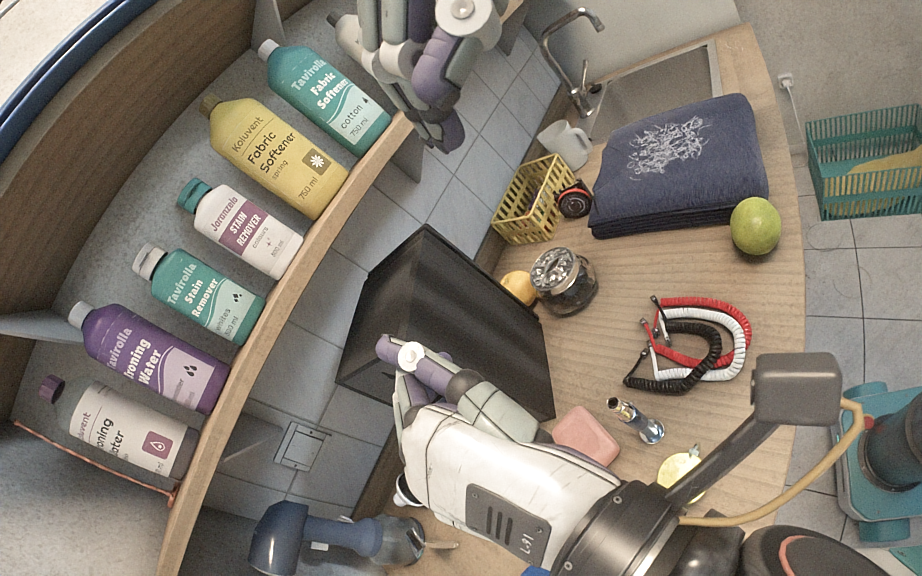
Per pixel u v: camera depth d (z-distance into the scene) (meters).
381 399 0.406
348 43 0.430
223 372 0.334
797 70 0.783
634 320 0.442
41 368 0.249
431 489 0.139
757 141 0.369
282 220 0.493
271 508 0.360
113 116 0.225
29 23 0.169
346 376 0.359
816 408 0.057
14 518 0.122
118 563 0.189
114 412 0.244
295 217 0.507
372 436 0.595
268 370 0.479
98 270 0.312
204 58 0.323
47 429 0.245
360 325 0.406
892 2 0.356
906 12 0.341
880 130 0.662
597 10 0.719
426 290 0.361
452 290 0.402
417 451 0.139
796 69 0.783
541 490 0.109
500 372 0.396
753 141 0.364
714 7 0.548
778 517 0.612
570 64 0.925
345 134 0.433
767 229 0.296
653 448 0.330
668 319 0.403
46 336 0.211
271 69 0.358
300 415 0.510
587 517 0.099
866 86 0.630
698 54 0.643
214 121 0.322
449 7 0.072
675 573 0.068
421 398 0.161
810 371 0.059
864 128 0.751
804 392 0.060
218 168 0.421
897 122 0.623
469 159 0.733
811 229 0.912
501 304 0.487
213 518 0.378
